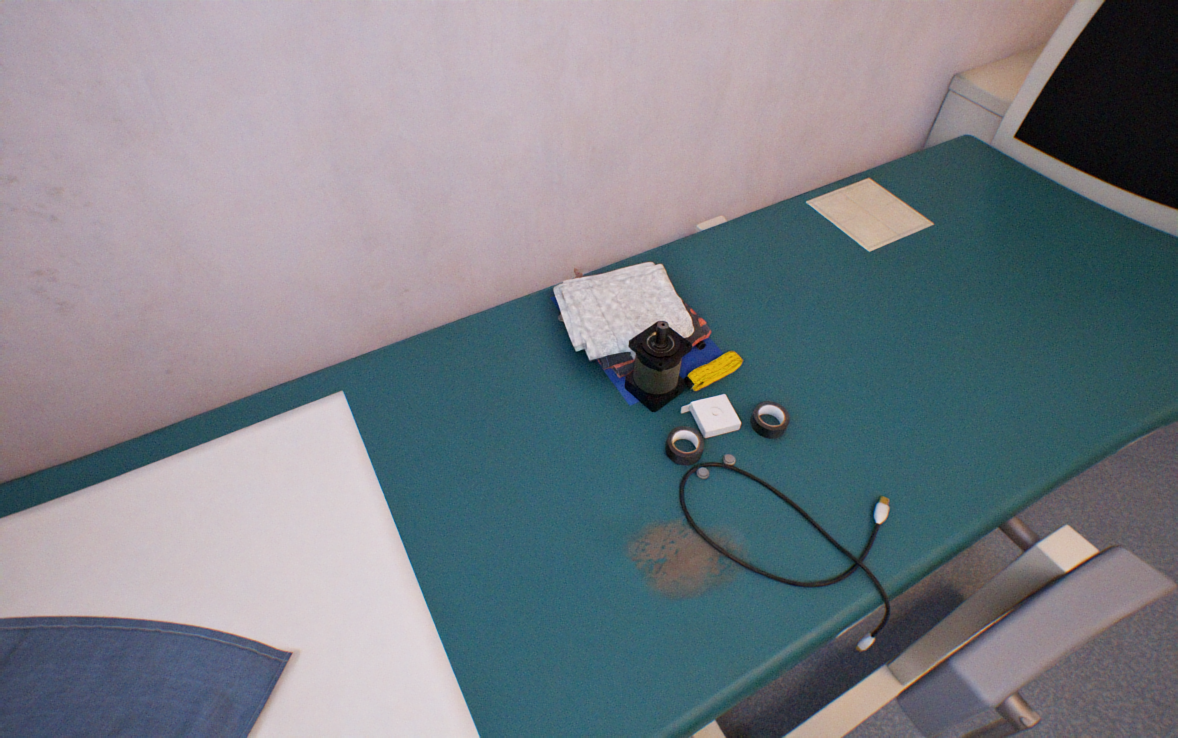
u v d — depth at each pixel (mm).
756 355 932
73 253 786
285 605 689
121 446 816
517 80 924
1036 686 1362
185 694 632
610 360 880
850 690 1184
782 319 981
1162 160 1111
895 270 1058
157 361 936
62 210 752
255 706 622
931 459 823
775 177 1368
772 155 1315
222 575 709
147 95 715
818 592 709
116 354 898
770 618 690
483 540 741
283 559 722
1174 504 1649
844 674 1363
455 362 914
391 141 891
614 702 634
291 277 955
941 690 753
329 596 697
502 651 663
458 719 622
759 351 937
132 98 711
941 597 1473
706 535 750
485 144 967
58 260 785
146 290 858
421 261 1052
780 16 1083
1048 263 1077
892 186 1213
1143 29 1087
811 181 1442
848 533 755
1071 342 960
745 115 1200
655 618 688
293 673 645
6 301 793
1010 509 785
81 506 762
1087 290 1034
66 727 624
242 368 1019
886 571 725
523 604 695
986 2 1329
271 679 635
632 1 930
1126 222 1149
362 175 903
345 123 843
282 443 822
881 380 906
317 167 863
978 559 1534
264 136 803
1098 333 973
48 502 766
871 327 973
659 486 790
